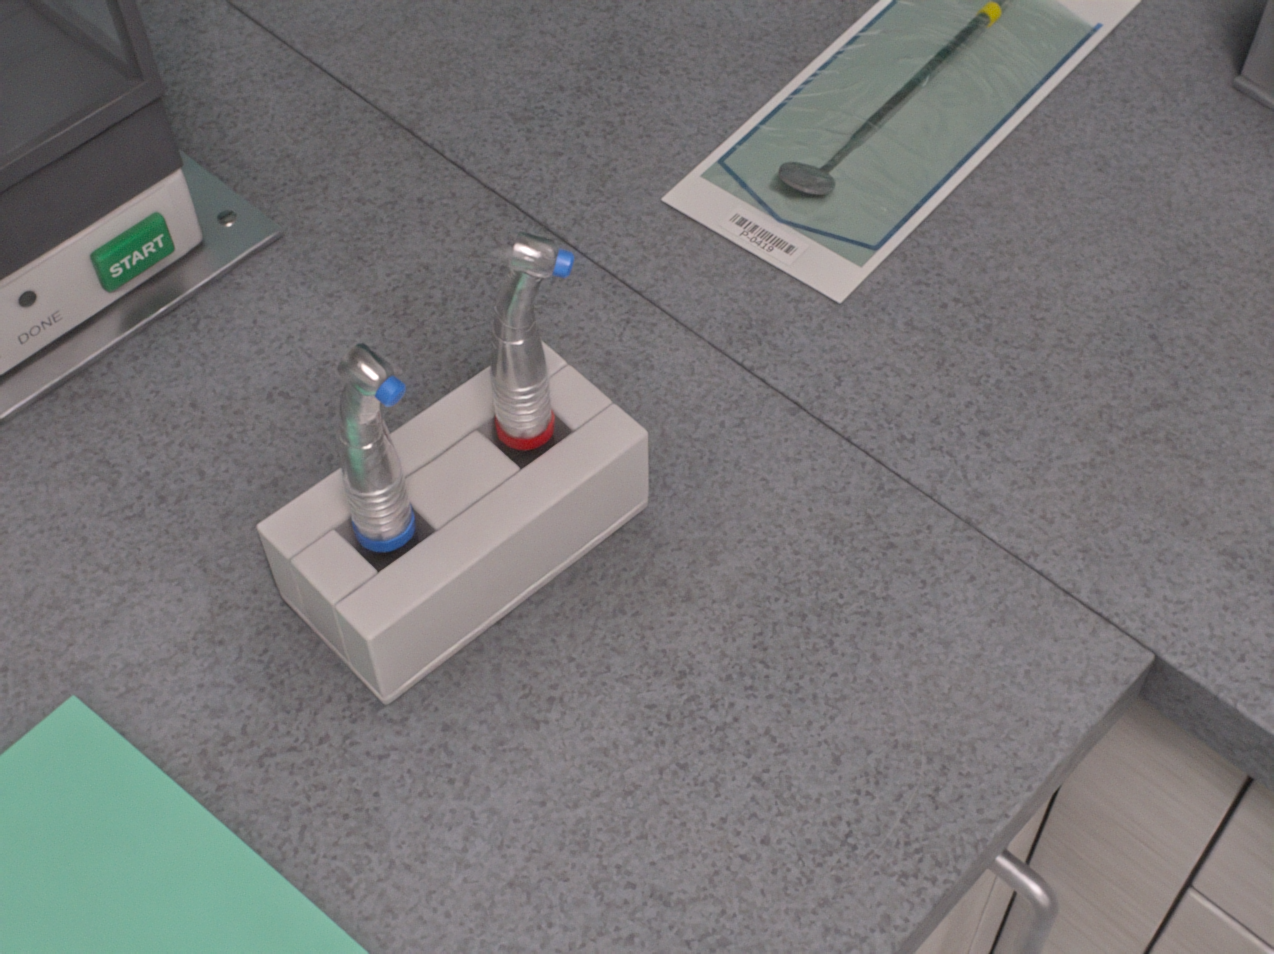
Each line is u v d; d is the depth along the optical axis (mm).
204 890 540
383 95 753
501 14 783
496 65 764
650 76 759
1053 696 580
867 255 694
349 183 723
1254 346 667
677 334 674
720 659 589
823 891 542
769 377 661
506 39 774
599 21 780
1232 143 730
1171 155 727
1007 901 829
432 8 786
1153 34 769
